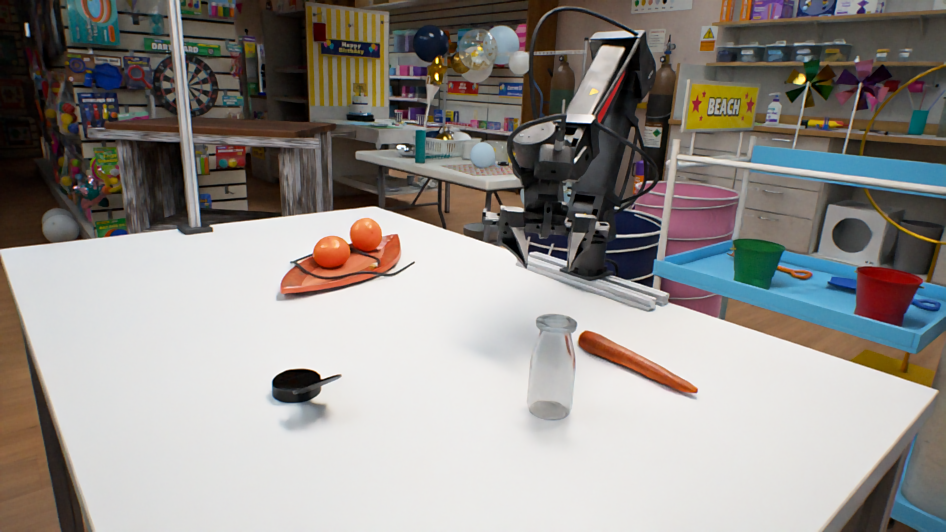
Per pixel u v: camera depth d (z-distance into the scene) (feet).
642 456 1.885
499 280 3.542
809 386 2.391
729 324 3.006
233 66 11.773
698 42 16.322
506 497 1.671
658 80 16.340
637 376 2.415
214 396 2.134
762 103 15.215
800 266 6.463
